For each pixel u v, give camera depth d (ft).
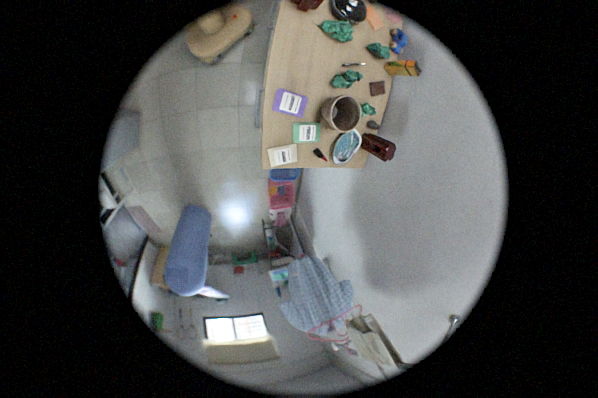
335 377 1.675
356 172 2.227
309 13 0.401
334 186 2.964
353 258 2.420
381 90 1.123
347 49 0.736
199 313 3.923
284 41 0.593
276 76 0.816
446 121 0.665
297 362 2.967
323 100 1.100
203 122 2.585
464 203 0.618
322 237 3.761
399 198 1.443
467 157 0.543
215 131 2.914
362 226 2.176
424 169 1.059
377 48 0.645
